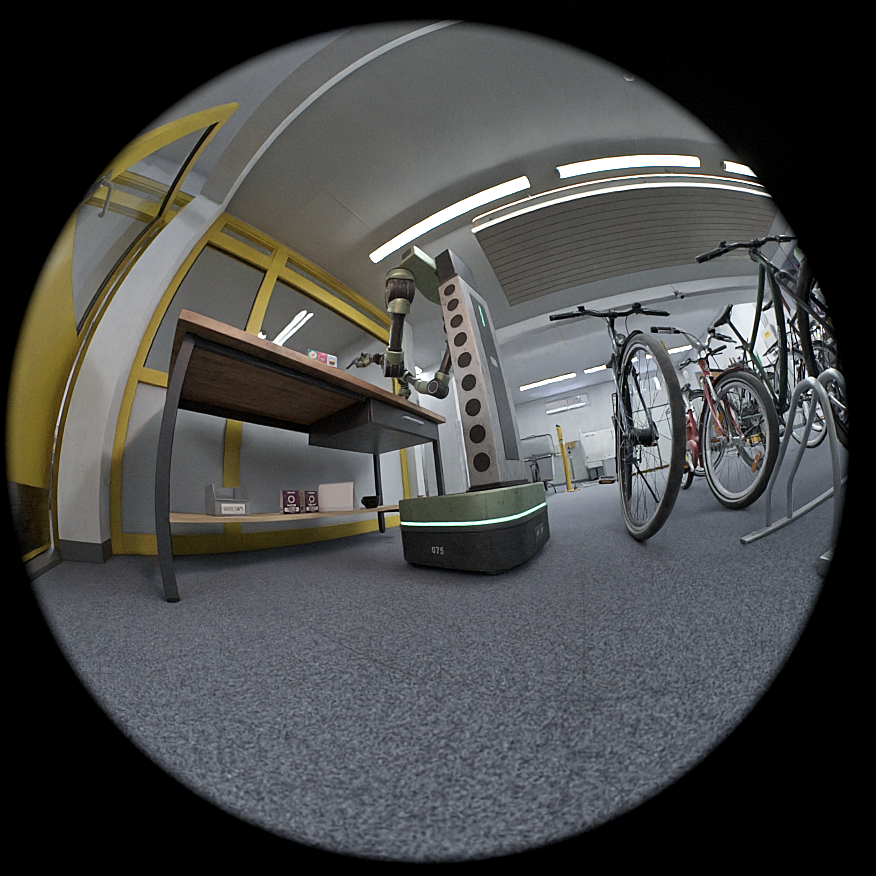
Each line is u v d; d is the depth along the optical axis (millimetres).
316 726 126
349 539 1547
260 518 736
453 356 875
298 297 2332
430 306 2729
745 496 321
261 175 805
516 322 3108
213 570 622
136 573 356
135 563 425
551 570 566
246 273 1754
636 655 157
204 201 645
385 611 462
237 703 121
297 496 1007
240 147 438
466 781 65
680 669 91
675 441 358
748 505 306
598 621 270
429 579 668
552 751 77
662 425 3388
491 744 106
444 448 3807
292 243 1535
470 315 854
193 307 1840
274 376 833
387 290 971
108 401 412
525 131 688
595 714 102
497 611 408
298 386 950
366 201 1312
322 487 1238
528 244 1628
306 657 264
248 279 1839
